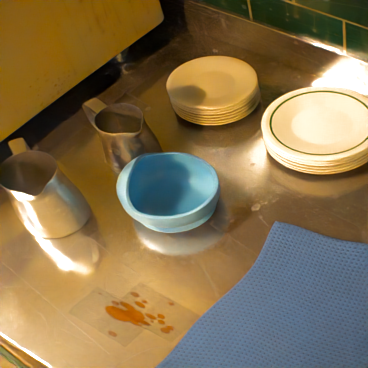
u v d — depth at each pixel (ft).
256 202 3.456
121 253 3.385
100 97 3.971
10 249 3.472
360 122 3.472
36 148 3.818
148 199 3.494
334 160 3.363
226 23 3.941
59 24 3.435
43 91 3.623
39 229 3.404
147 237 3.418
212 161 3.626
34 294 3.314
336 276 3.173
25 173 3.412
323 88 3.597
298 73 3.897
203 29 4.118
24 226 3.540
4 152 3.830
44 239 3.482
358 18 3.339
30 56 3.422
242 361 2.999
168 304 3.204
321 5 3.414
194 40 4.141
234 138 3.693
